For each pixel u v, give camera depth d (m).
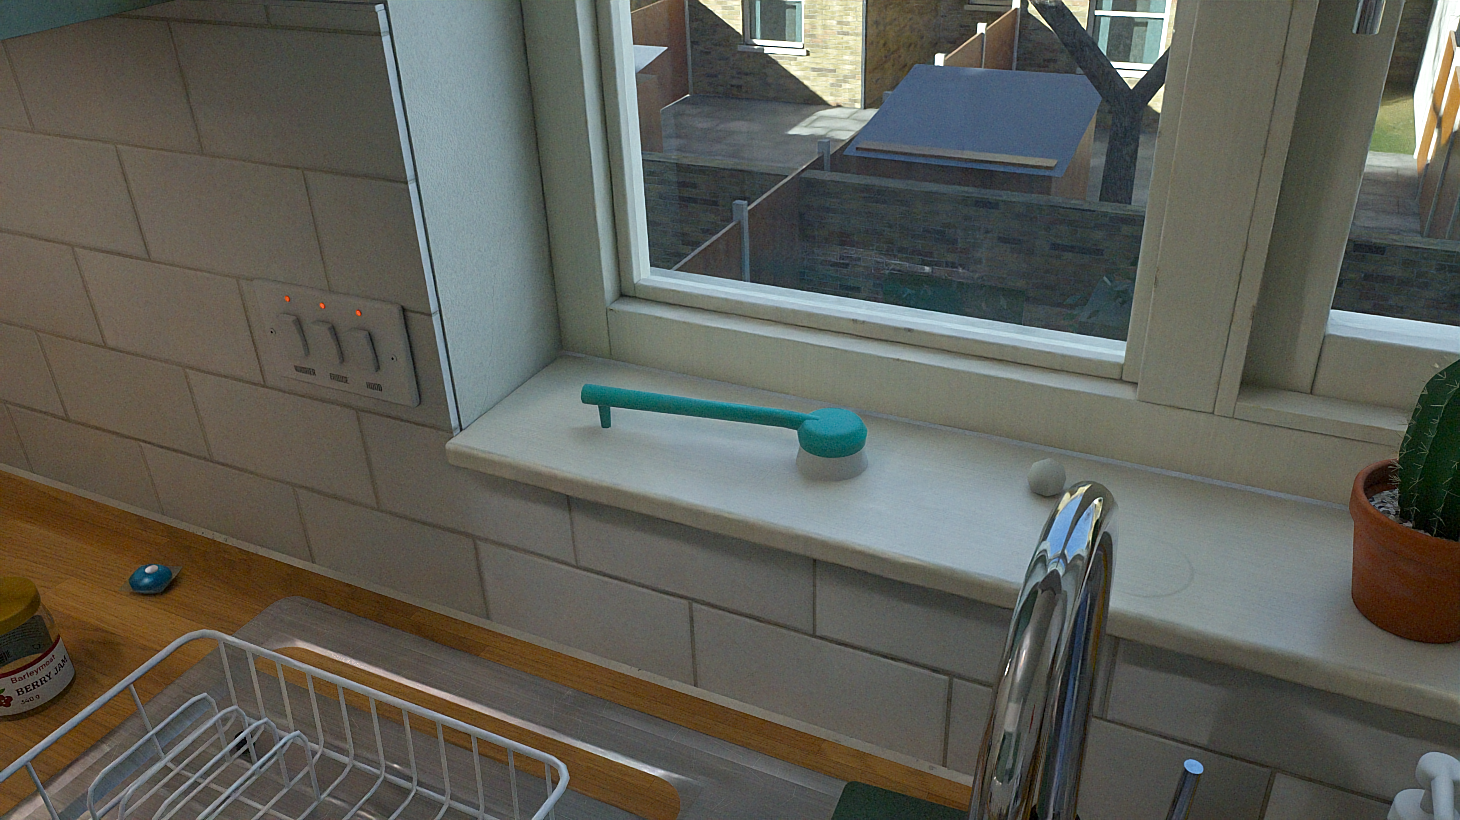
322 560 1.061
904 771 0.828
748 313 0.932
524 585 0.945
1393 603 0.638
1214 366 0.755
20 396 1.171
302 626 0.995
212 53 0.826
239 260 0.918
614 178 0.930
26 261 1.055
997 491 0.791
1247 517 0.753
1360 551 0.649
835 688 0.838
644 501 0.811
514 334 0.943
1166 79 0.712
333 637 0.980
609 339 0.981
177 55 0.843
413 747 0.875
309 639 0.980
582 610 0.926
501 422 0.904
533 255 0.946
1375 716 0.654
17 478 1.234
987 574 0.713
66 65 0.904
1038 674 0.431
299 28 0.779
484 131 0.859
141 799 0.816
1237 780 0.716
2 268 1.078
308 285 0.895
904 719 0.821
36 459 1.217
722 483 0.815
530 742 0.869
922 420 0.876
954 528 0.756
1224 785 0.722
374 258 0.848
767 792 0.814
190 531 1.132
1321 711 0.668
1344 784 0.683
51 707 0.924
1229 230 0.712
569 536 0.892
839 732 0.857
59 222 1.004
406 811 0.821
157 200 0.930
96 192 0.961
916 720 0.816
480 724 0.887
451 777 0.847
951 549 0.737
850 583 0.785
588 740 0.865
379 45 0.755
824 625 0.814
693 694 0.904
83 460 1.174
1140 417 0.795
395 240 0.830
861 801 0.762
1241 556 0.718
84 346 1.076
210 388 1.016
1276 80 0.662
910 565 0.731
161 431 1.084
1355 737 0.666
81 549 1.114
